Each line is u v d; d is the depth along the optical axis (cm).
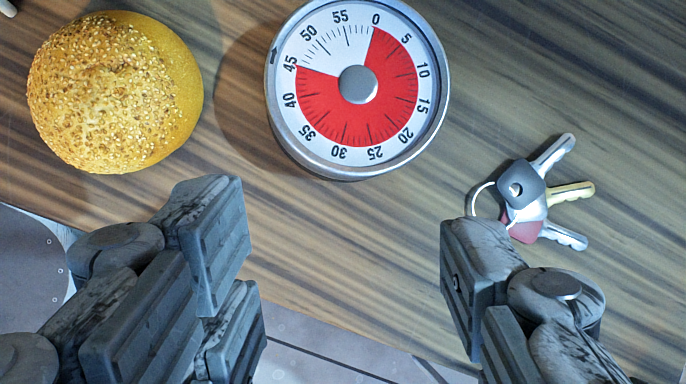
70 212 24.6
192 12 25.5
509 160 27.4
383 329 26.4
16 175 24.3
